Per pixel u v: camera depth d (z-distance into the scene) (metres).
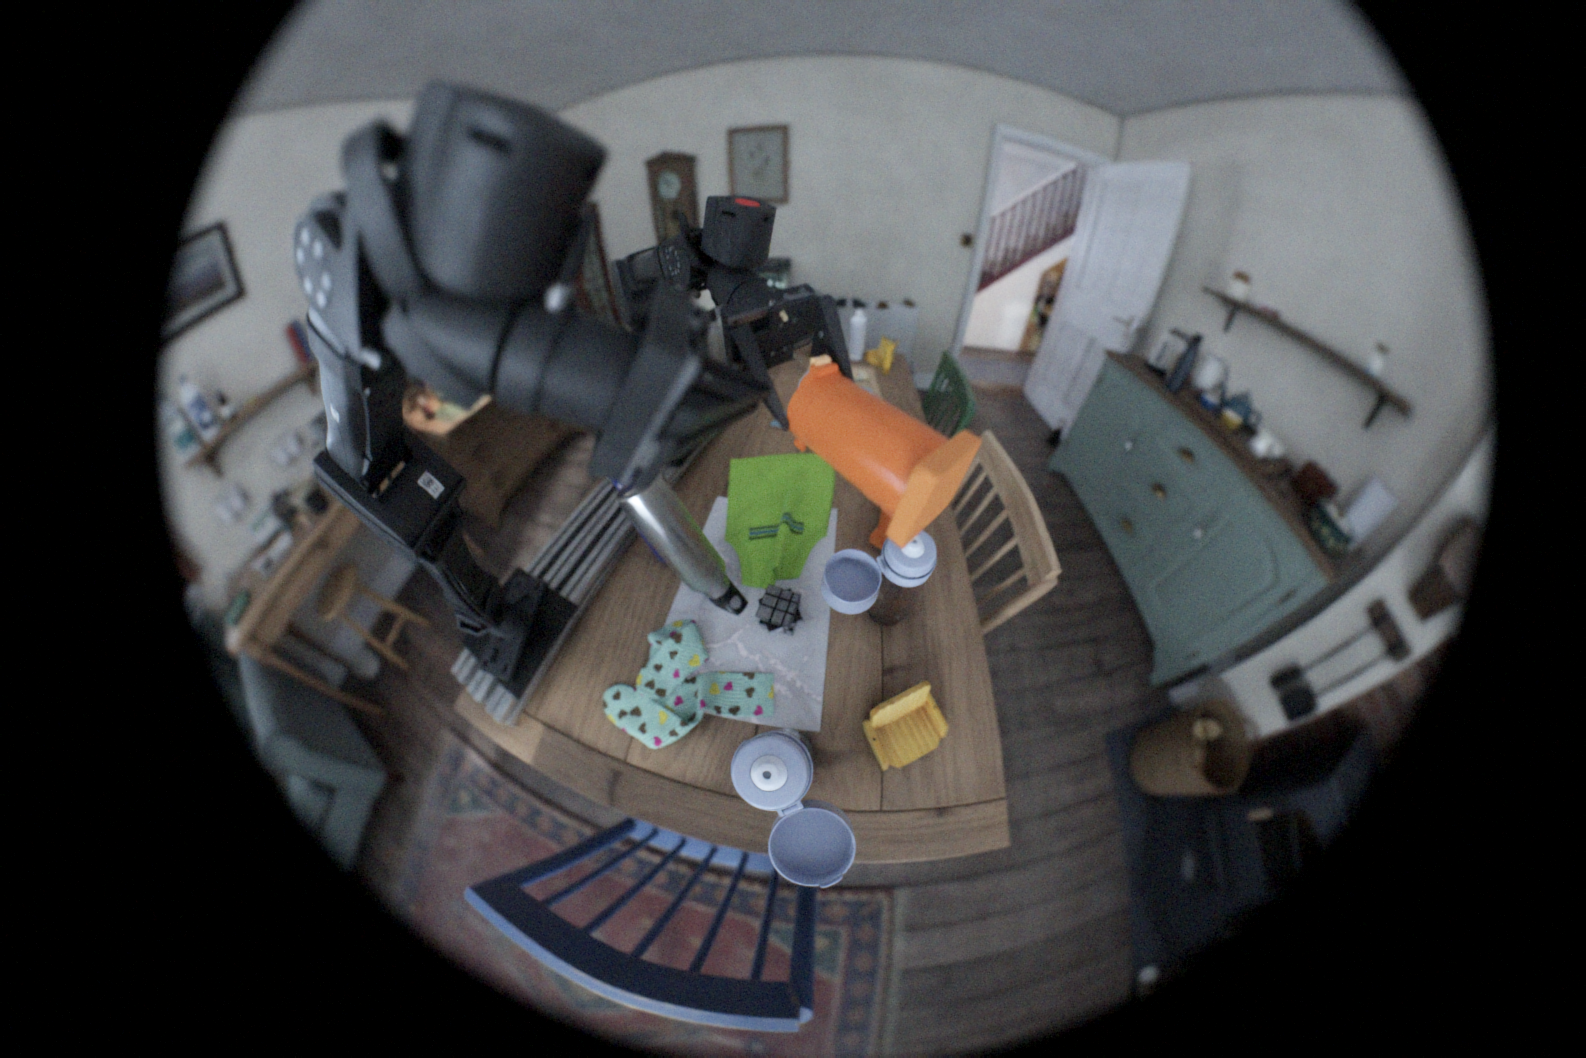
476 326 0.080
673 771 0.252
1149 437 1.025
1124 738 0.551
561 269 0.096
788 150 1.652
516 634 0.312
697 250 0.305
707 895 0.273
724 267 0.313
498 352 0.091
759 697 0.351
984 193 1.693
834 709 0.346
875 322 2.198
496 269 0.069
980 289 3.130
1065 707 0.721
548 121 0.063
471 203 0.051
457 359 0.079
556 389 0.108
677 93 1.414
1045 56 0.891
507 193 0.056
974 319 3.349
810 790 0.252
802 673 0.388
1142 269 1.255
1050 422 2.189
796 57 1.289
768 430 0.882
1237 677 0.381
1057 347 2.127
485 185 0.050
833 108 1.482
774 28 0.992
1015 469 0.588
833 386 0.258
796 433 0.274
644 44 0.941
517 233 0.067
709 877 0.325
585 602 0.425
